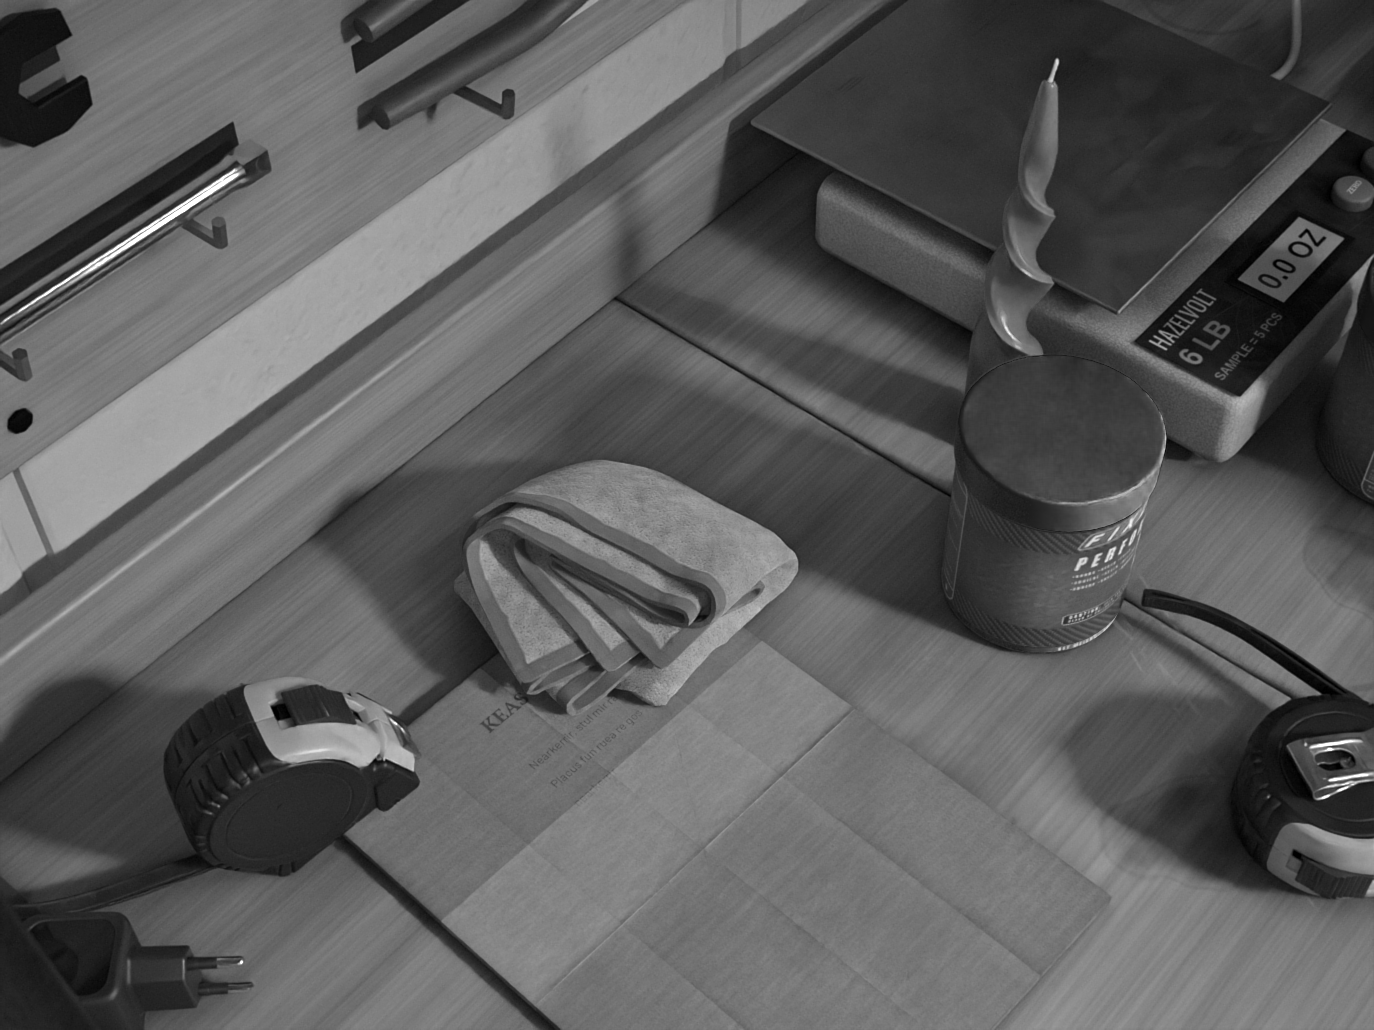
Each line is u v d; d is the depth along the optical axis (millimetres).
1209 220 851
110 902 698
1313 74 1011
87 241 654
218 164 667
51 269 647
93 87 623
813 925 694
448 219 829
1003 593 750
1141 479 707
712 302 906
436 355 819
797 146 887
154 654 773
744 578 754
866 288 911
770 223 941
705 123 896
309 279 778
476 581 766
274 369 790
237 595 797
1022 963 684
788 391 870
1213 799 732
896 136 889
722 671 765
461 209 832
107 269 642
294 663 776
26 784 741
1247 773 699
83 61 614
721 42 923
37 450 685
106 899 698
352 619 790
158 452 761
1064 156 880
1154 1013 677
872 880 706
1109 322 828
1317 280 842
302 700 678
